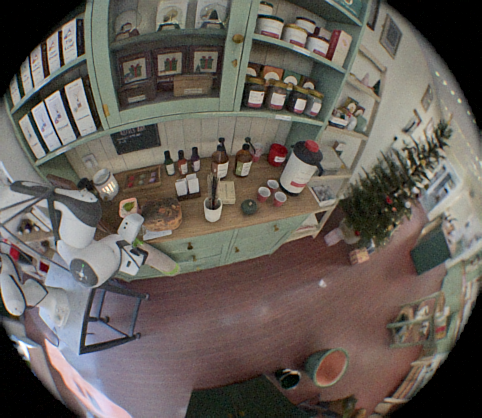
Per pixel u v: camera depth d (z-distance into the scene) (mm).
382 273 1502
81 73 250
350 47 274
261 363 939
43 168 331
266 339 1075
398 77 456
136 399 497
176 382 739
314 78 542
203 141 799
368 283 1418
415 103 641
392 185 1051
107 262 255
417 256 1550
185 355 916
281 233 1041
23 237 407
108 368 622
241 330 1109
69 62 119
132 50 295
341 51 300
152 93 386
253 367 913
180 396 650
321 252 1604
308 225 1503
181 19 231
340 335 1077
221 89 407
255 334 1097
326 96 528
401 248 1785
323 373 766
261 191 767
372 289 1372
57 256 465
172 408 537
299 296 1319
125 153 678
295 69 528
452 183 2969
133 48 290
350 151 1215
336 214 1945
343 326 1133
